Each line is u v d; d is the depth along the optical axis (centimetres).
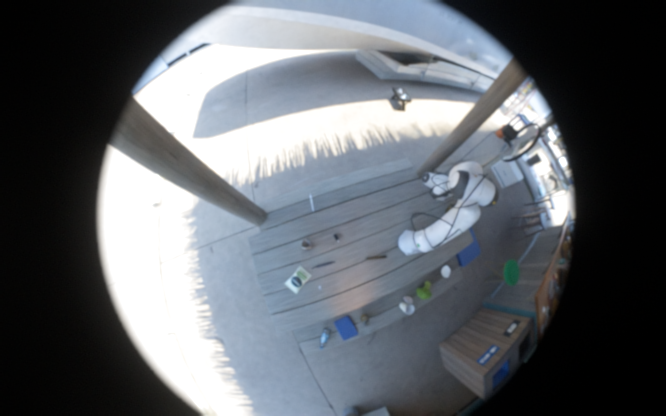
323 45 171.6
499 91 53.9
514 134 73.5
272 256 95.1
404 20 110.1
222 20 76.2
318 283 91.6
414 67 224.9
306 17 102.5
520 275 136.1
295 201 138.3
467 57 165.6
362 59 302.9
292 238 99.1
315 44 165.8
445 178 75.5
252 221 116.7
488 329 106.9
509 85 45.3
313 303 87.8
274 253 95.7
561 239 91.7
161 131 29.6
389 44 170.7
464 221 45.2
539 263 119.7
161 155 32.4
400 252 99.0
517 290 117.9
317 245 98.5
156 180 175.2
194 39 84.0
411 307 105.7
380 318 111.7
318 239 99.7
